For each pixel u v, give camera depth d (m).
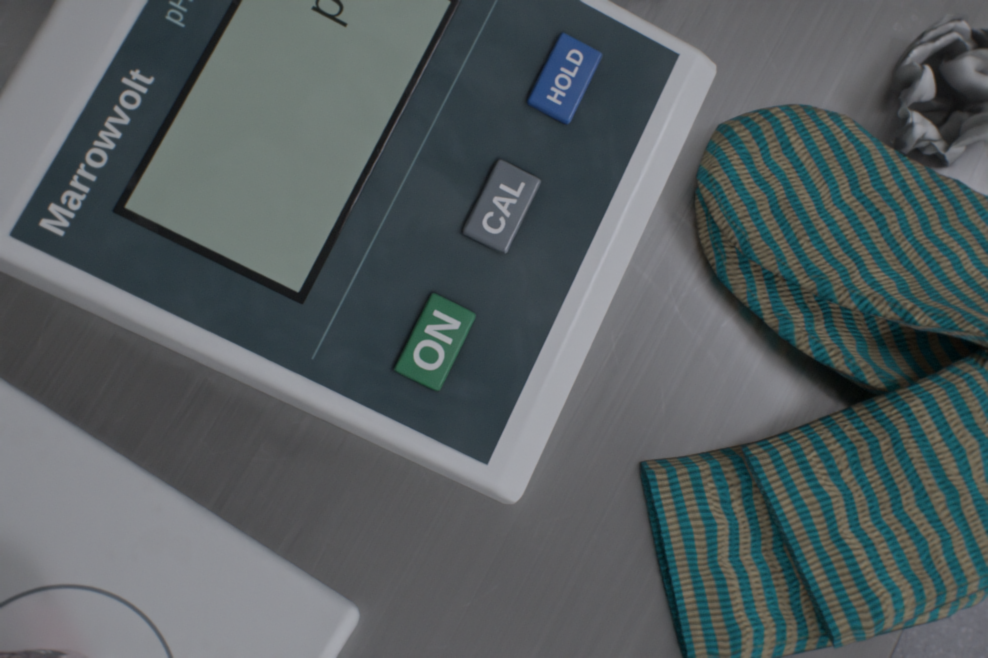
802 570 0.375
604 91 0.385
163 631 0.366
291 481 0.393
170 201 0.352
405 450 0.360
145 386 0.399
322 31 0.368
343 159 0.364
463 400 0.362
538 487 0.395
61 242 0.345
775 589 0.381
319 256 0.359
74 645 0.365
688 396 0.403
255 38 0.364
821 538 0.377
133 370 0.400
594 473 0.396
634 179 0.384
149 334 0.370
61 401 0.397
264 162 0.359
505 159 0.375
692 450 0.399
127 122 0.353
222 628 0.367
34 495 0.375
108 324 0.404
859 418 0.379
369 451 0.396
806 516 0.379
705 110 0.427
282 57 0.365
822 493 0.380
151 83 0.356
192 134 0.356
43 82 0.353
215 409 0.398
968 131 0.400
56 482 0.376
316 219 0.360
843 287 0.390
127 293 0.347
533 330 0.369
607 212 0.380
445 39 0.377
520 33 0.382
